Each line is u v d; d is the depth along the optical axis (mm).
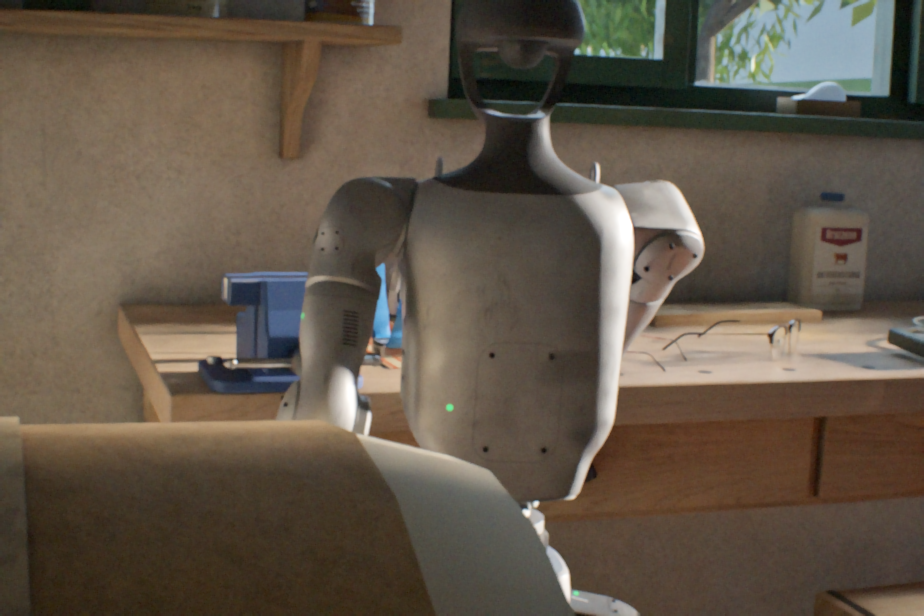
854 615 2253
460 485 879
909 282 2531
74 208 2081
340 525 780
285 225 2179
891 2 2598
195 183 2129
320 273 1253
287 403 1226
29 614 678
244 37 1954
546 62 2365
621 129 2320
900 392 1786
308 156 2174
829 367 1821
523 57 1285
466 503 850
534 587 798
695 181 2374
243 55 2123
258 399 1539
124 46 2069
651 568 2455
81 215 2085
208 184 2135
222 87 2120
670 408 1689
